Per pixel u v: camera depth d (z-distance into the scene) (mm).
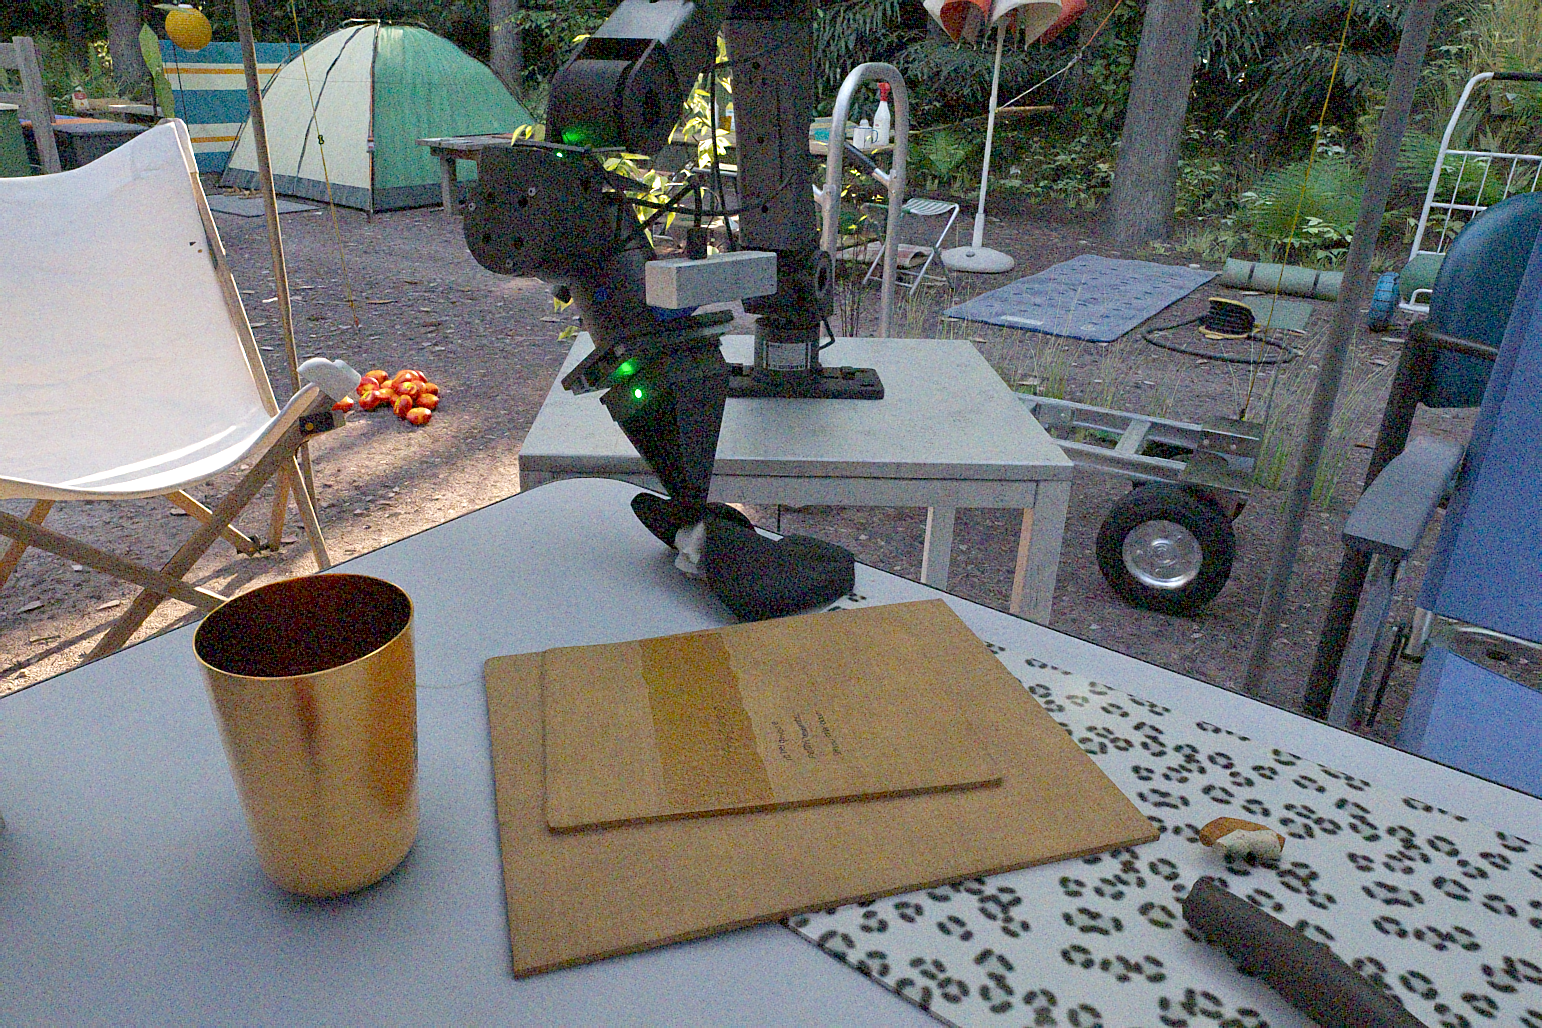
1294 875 436
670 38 652
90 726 511
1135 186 6175
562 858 429
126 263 1846
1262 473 2670
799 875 422
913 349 1163
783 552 676
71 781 473
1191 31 5839
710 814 452
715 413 655
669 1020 365
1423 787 496
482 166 587
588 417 920
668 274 574
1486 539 1164
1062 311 4403
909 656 570
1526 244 1499
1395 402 1524
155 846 437
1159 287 4884
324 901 411
